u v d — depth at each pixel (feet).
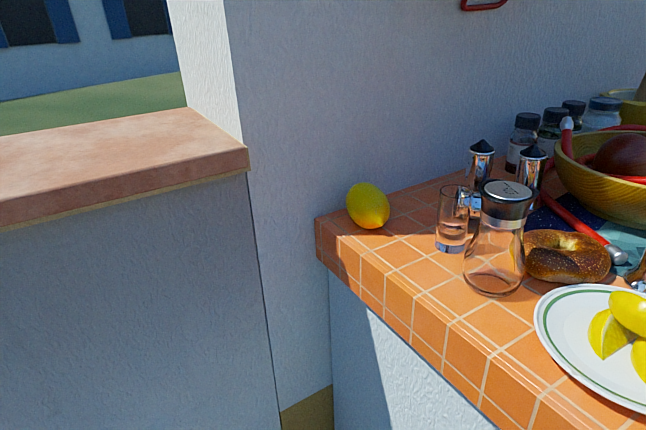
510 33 2.265
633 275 1.501
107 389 1.809
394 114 2.055
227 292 1.944
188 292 1.831
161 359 1.896
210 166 1.584
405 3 1.836
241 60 1.553
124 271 1.637
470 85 2.261
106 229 1.537
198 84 2.001
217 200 1.728
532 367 1.215
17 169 1.483
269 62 1.613
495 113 2.469
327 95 1.809
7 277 1.427
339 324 2.291
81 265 1.541
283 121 1.746
